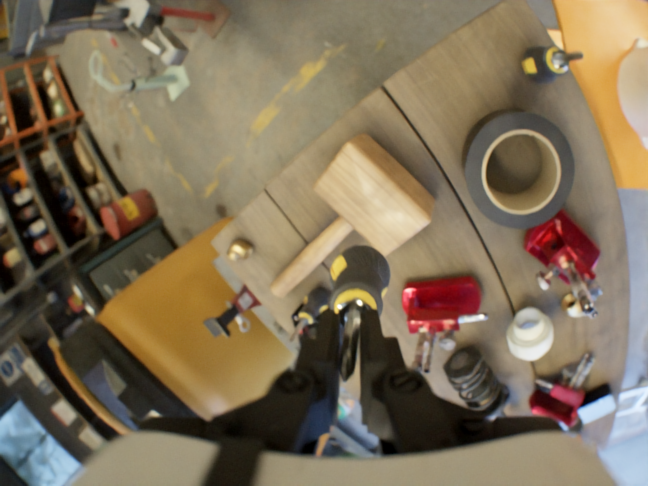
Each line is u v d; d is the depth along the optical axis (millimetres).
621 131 225
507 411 413
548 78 155
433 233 319
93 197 1838
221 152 1418
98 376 662
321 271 428
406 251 347
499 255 292
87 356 678
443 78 229
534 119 173
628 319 220
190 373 837
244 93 1181
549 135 172
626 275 206
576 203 217
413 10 726
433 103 247
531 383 355
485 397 345
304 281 455
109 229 1709
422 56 226
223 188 1543
